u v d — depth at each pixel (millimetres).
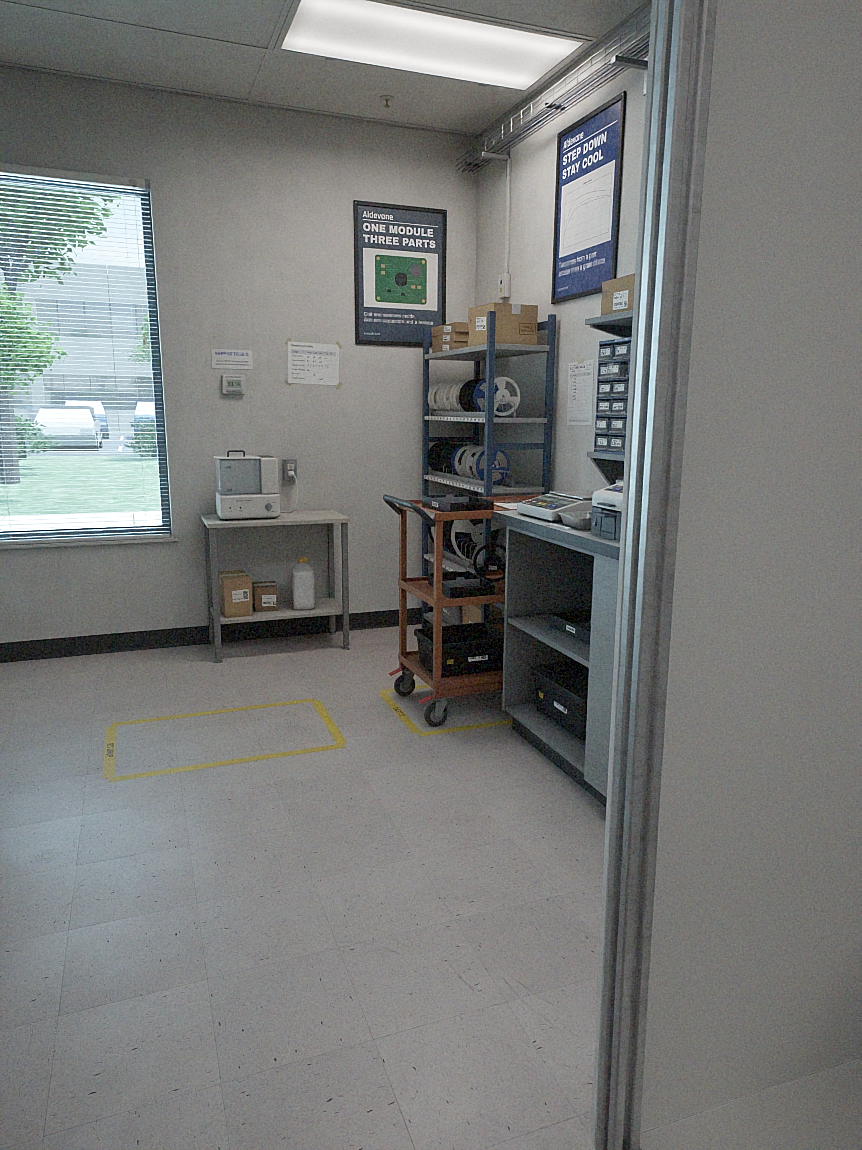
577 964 1901
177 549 4292
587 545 2458
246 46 3379
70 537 4177
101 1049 1647
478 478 3950
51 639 4150
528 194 3957
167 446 4178
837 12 427
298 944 1962
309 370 4363
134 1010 1751
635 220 3159
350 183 4261
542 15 3099
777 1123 543
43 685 3757
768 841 525
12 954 1928
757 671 495
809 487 482
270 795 2707
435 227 4462
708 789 499
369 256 4362
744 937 534
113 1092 1547
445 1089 1554
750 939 536
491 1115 1500
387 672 3975
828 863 549
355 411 4497
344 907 2106
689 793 494
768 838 524
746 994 544
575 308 3612
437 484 4755
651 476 418
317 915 2073
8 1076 1585
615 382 3000
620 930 474
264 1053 1636
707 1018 535
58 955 1924
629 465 436
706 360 439
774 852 529
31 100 3701
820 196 445
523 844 2417
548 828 2510
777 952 547
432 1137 1455
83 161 3815
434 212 4438
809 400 469
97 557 4158
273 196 4138
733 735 498
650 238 407
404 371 4555
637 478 430
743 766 505
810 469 479
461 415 4097
